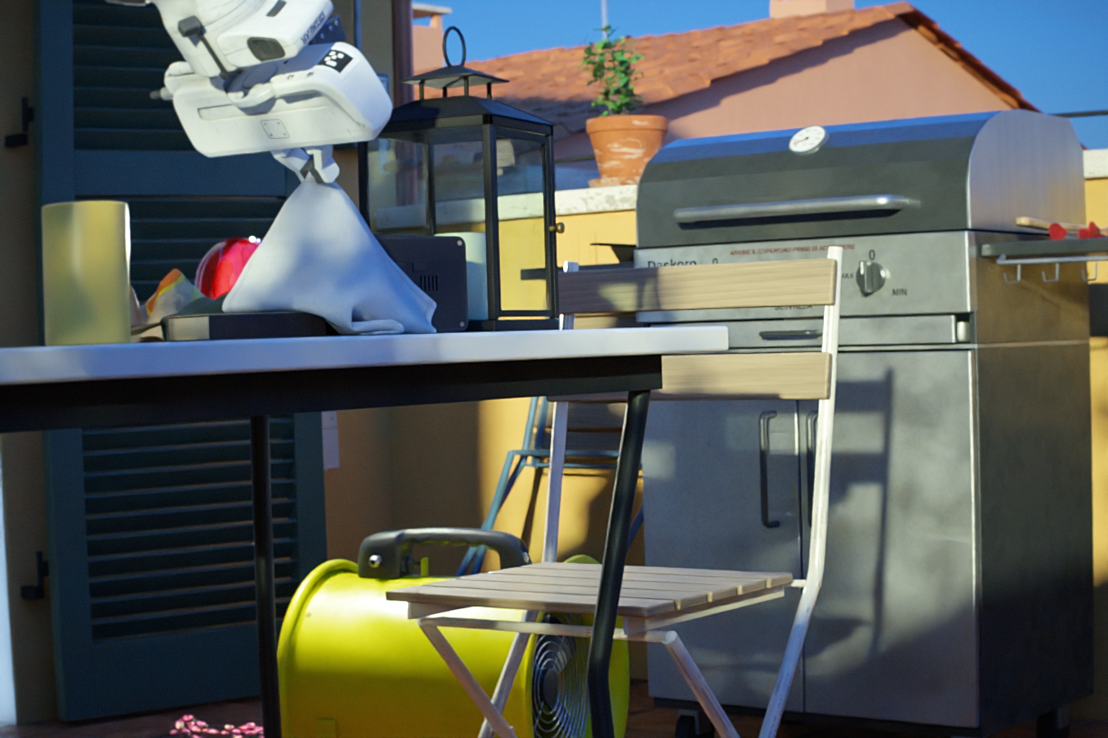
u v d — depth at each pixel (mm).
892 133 3190
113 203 1539
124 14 3946
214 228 4095
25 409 1405
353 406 1660
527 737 2701
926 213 3094
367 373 1672
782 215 3261
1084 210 3372
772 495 3297
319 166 1683
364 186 1901
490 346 1721
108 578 3951
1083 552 3374
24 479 3936
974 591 3072
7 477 3903
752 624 3337
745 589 2237
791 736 3636
